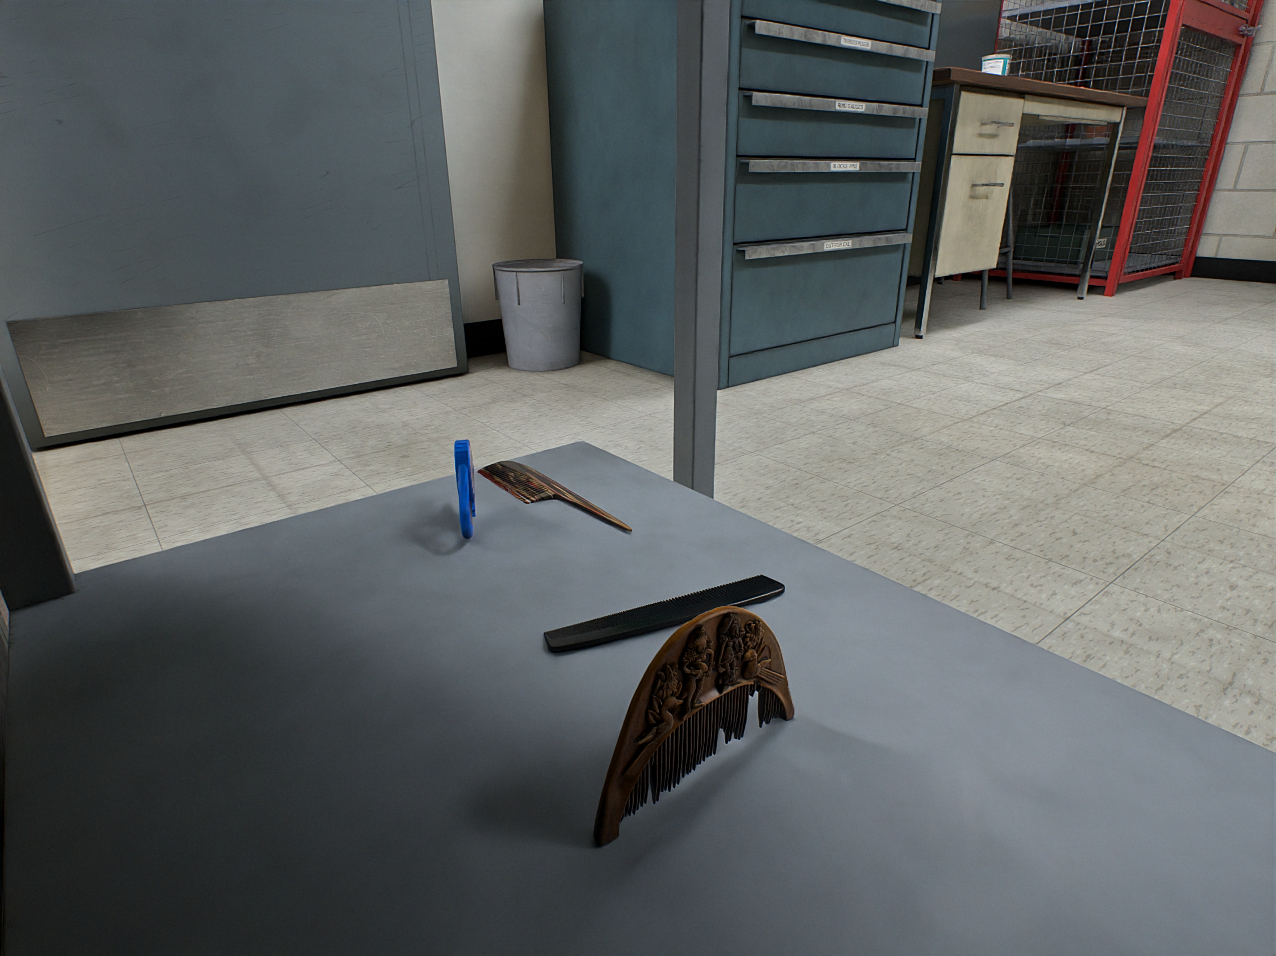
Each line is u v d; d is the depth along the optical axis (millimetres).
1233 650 770
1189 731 388
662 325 1841
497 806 346
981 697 415
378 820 339
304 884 308
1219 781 356
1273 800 344
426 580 543
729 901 299
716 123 775
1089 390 1708
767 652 371
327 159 1539
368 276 1663
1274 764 365
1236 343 2171
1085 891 302
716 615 333
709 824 335
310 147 1513
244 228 1481
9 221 1256
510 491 696
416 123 1630
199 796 353
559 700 417
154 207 1378
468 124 1891
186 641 473
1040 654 452
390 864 317
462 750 381
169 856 322
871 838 327
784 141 1639
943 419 1514
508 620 493
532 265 2021
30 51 1210
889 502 1130
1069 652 770
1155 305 2817
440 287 1776
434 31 1773
